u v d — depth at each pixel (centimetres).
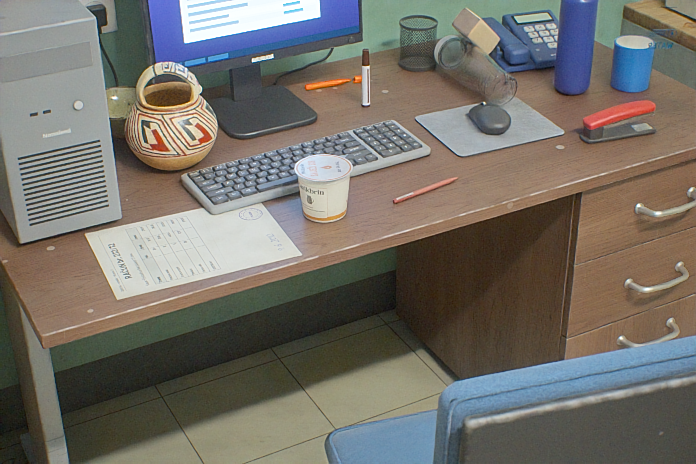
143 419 260.8
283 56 220.7
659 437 134.9
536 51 246.3
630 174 207.8
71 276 177.5
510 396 127.8
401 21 244.6
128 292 173.3
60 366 256.4
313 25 221.1
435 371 274.6
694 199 222.7
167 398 267.1
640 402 130.3
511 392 127.8
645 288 222.3
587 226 211.6
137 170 207.5
